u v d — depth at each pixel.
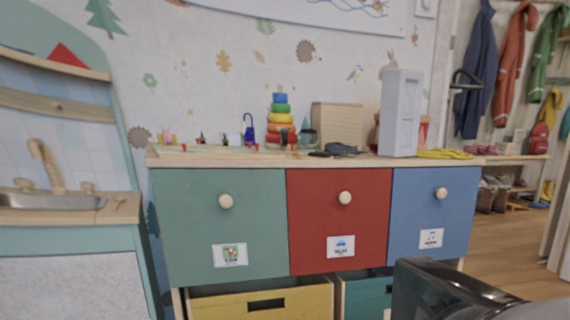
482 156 3.752
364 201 1.193
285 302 1.249
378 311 1.402
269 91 1.384
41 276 1.035
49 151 1.217
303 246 1.177
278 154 1.084
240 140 1.410
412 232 1.301
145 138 1.306
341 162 1.117
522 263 2.519
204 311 1.163
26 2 1.121
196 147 1.143
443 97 1.628
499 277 2.272
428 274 0.127
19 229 0.984
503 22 3.682
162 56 1.246
